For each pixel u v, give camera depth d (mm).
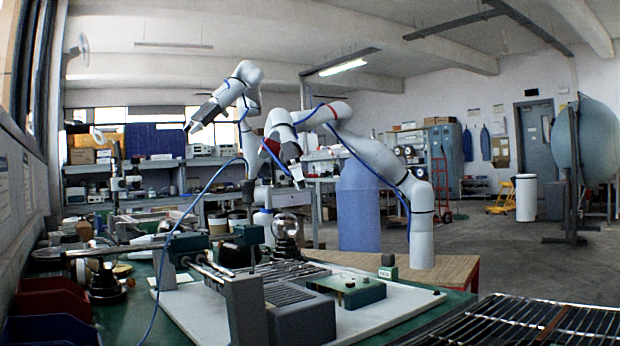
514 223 5193
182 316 598
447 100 9304
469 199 8826
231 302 425
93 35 5134
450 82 9173
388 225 5848
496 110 8179
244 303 426
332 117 1365
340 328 537
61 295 529
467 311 477
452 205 8003
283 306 474
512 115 7843
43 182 2270
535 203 5110
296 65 8427
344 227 4097
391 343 510
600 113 3231
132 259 1076
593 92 6124
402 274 1391
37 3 1262
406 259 1605
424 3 5097
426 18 5723
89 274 775
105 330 544
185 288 759
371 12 5506
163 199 3261
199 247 600
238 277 433
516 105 7728
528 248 3685
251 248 678
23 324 390
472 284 1515
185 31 5725
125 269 894
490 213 6388
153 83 8940
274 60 8041
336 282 680
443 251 4093
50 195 2919
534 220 5105
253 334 431
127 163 3457
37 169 1816
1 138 724
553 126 3808
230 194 3635
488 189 8502
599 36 4622
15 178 950
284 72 8248
